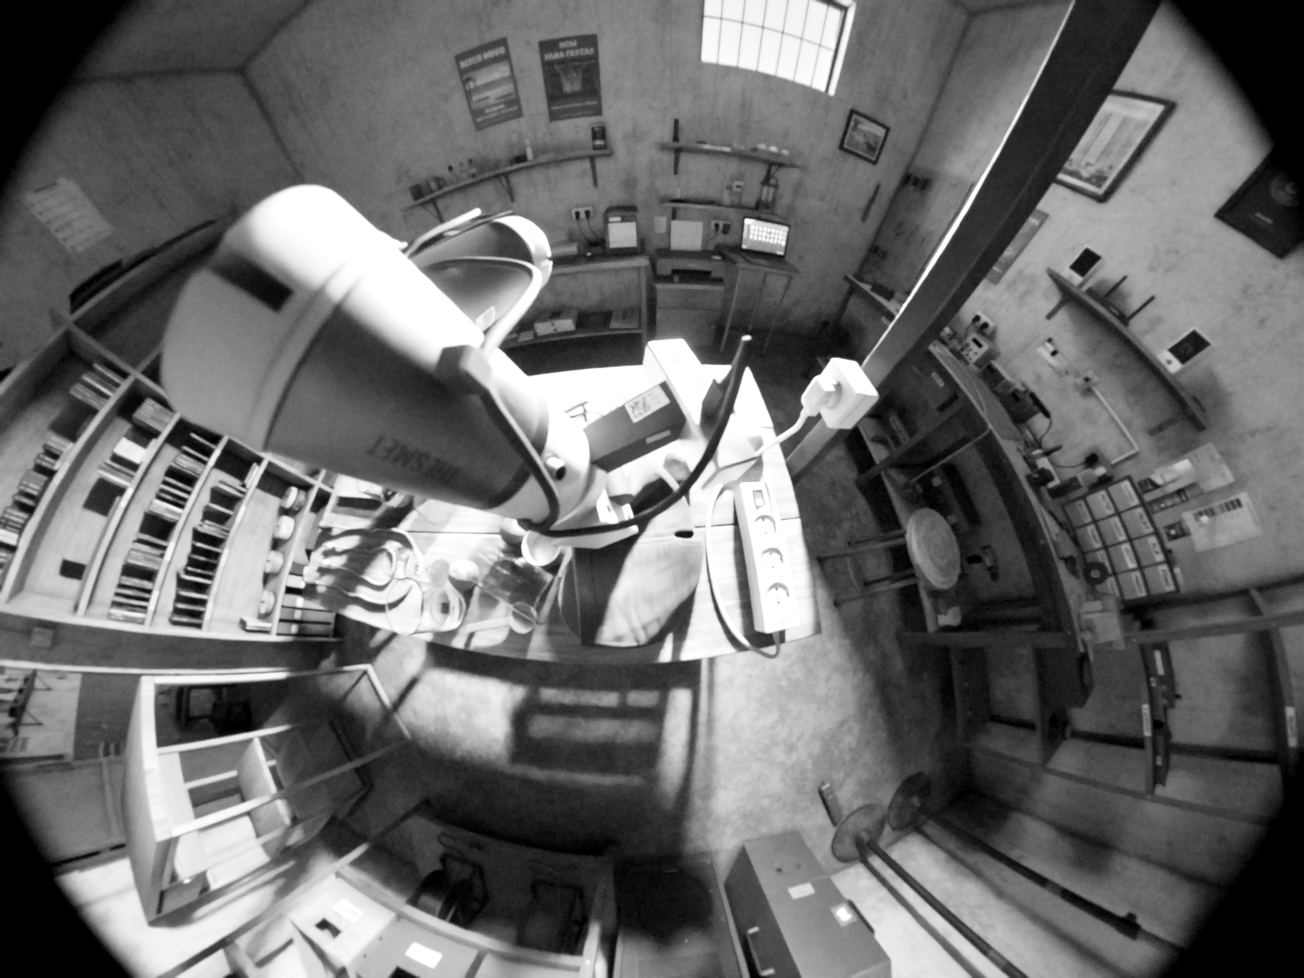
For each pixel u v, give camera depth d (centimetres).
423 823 36.5
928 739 55.8
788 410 151.0
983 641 42.5
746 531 35.8
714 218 115.2
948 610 70.0
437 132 45.2
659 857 45.8
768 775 63.4
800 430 143.4
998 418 47.7
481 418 6.1
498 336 5.4
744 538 36.6
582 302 170.1
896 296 90.4
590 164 82.9
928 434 75.1
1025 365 44.1
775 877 28.3
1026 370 44.2
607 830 52.8
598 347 180.6
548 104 49.5
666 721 78.2
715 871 36.4
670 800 60.6
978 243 6.4
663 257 117.7
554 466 9.1
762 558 33.0
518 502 9.3
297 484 75.4
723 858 43.9
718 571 35.8
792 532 38.2
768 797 58.0
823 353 171.3
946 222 53.4
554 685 84.3
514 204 96.1
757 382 162.5
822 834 43.6
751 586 33.6
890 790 47.6
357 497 40.7
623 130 67.2
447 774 57.7
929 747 53.4
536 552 36.9
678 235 120.6
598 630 24.4
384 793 43.6
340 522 37.9
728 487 42.1
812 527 115.1
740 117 58.0
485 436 6.5
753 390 53.0
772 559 32.8
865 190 77.6
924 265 79.3
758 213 95.9
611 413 13.1
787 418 147.7
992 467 47.3
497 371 6.6
